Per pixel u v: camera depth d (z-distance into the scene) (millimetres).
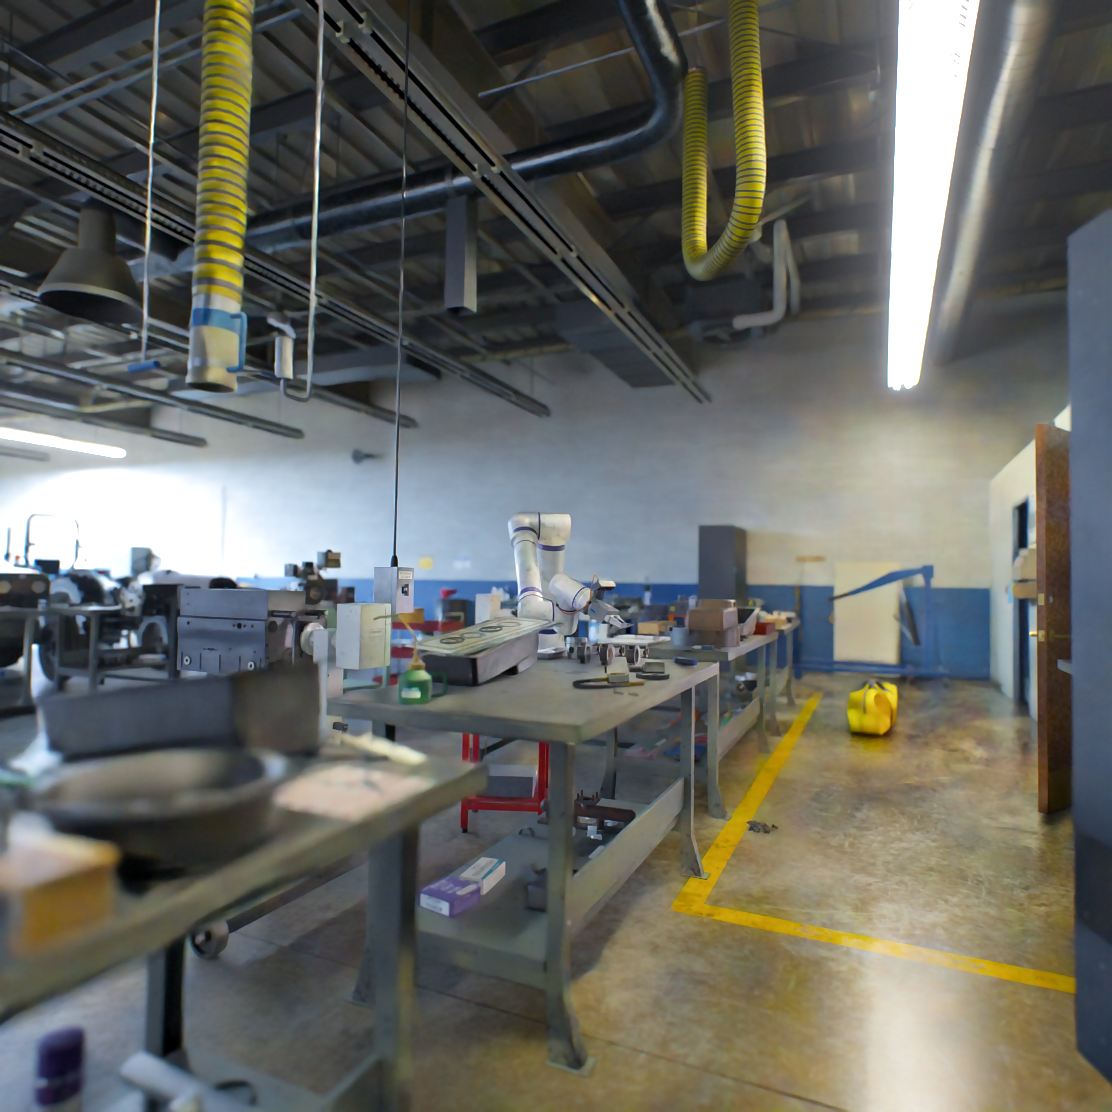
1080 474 1531
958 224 6058
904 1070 1744
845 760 4877
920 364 9753
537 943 1848
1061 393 9081
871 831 3459
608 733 3873
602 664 2859
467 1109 1591
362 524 13523
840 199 7560
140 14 5010
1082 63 5558
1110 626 1437
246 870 796
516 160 5065
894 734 5778
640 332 7373
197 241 1943
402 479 13189
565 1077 1699
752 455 10621
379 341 11686
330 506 13857
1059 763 3817
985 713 6840
